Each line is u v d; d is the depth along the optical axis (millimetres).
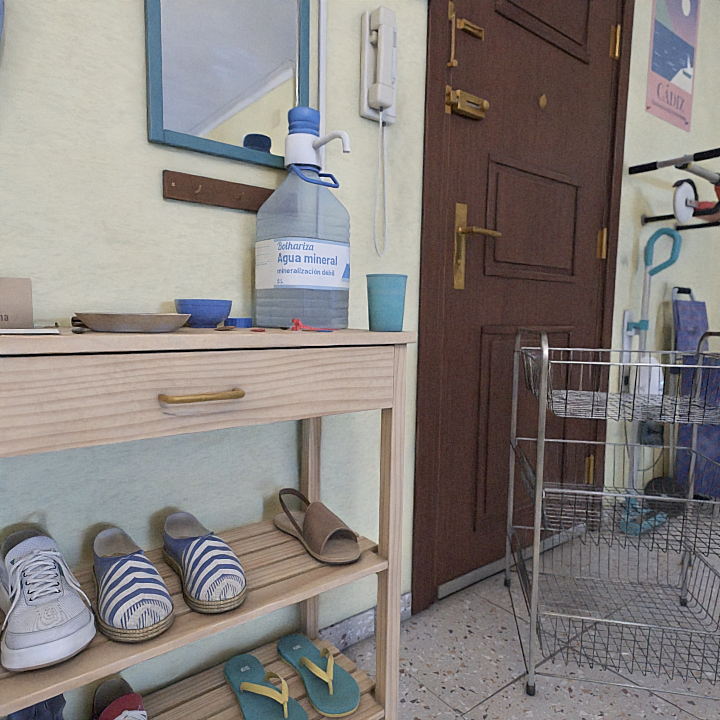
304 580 881
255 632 1166
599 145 1885
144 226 956
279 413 782
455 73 1415
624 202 2024
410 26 1304
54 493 901
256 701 973
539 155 1673
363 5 1213
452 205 1448
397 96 1296
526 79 1602
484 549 1658
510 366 1657
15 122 829
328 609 1288
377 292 910
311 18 1133
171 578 881
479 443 1590
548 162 1706
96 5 885
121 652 692
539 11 1602
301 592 844
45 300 871
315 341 804
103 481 948
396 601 973
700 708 1149
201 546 851
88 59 884
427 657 1288
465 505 1584
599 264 1952
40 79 845
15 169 833
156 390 669
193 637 735
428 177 1365
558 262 1775
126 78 921
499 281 1601
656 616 1491
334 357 836
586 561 1809
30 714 788
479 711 1120
